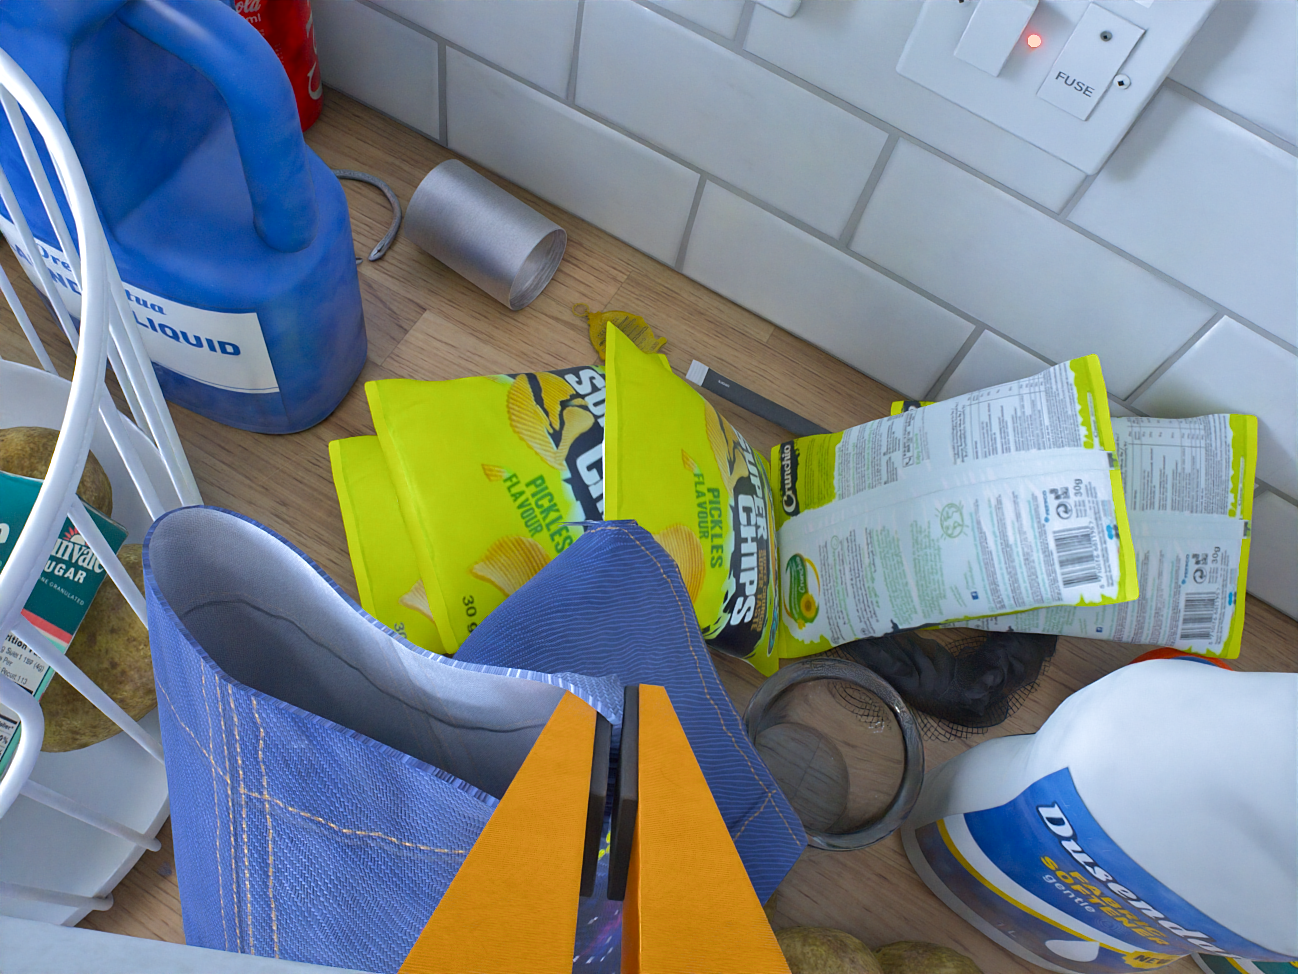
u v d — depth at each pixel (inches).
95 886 15.48
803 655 18.81
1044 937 15.79
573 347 21.59
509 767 8.03
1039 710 19.54
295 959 7.29
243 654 9.44
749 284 21.80
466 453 15.90
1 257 20.67
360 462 18.38
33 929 2.09
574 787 4.49
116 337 10.62
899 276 19.55
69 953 2.04
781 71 17.28
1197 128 14.24
